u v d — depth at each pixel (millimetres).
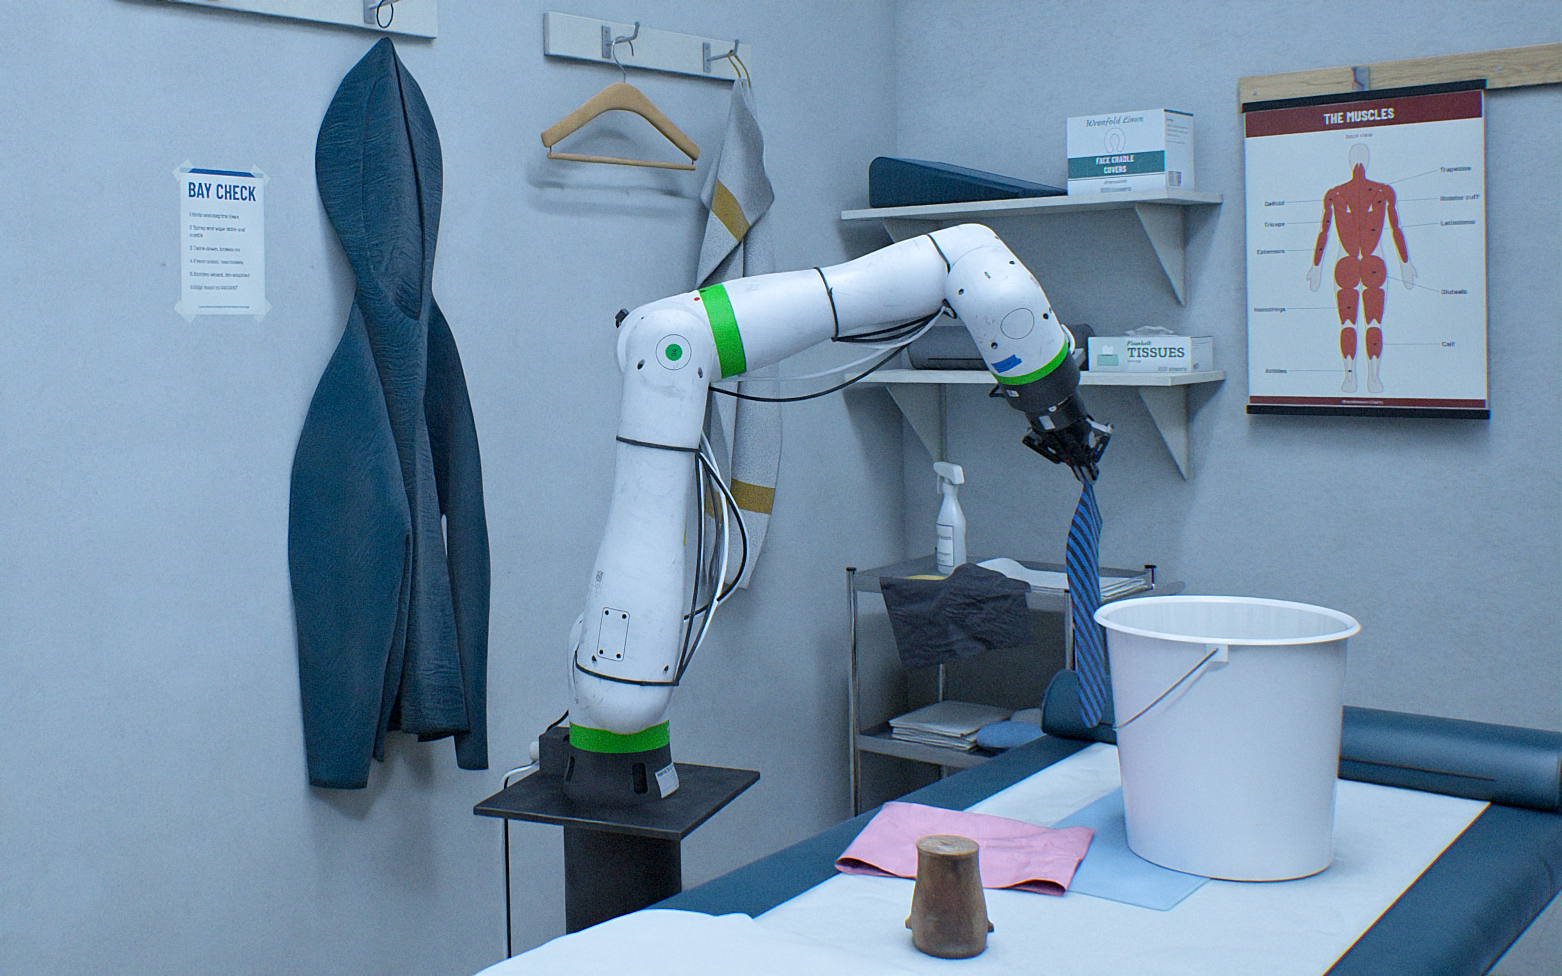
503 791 2269
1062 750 2363
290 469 2562
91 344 2310
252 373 2510
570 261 3031
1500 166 3020
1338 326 3173
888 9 3826
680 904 1789
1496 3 3016
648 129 3194
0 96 2211
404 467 2595
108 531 2328
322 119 2610
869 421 3761
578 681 2068
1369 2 3160
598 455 3085
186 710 2421
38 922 2247
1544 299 2979
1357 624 1837
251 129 2510
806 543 3577
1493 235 3031
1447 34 3072
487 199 2876
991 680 3733
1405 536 3146
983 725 3436
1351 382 3161
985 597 3251
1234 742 1788
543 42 2980
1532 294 2992
